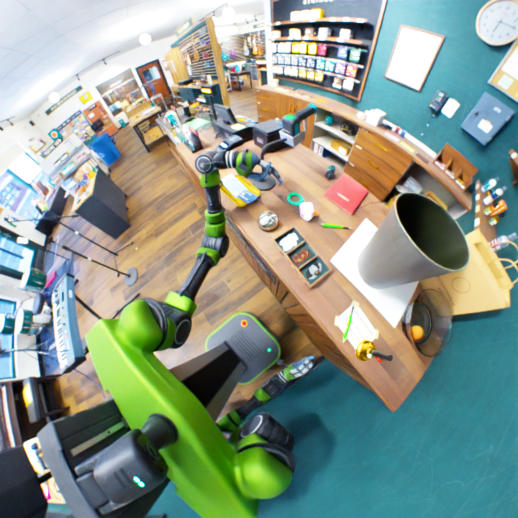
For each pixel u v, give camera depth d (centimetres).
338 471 18.9
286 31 99.3
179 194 204.0
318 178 70.4
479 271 21.9
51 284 155.7
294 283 51.0
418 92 66.8
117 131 443.9
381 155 117.4
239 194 67.6
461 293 28.5
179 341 37.0
